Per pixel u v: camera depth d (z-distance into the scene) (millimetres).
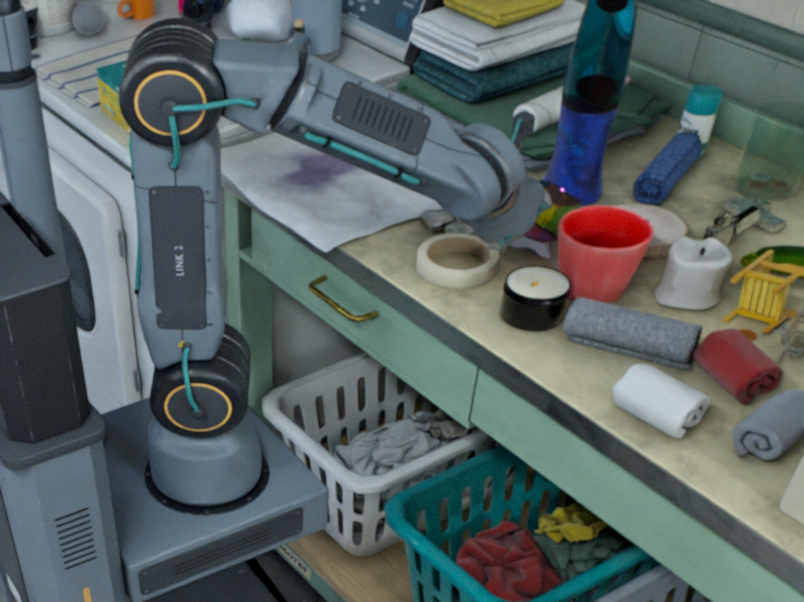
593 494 1417
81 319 2277
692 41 1726
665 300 1447
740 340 1311
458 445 2037
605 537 2066
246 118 1121
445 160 1138
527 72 1774
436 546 1871
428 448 2197
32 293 1089
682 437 1279
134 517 1488
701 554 1302
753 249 1529
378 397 2513
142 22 2170
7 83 1200
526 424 1470
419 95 1837
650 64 1807
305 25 1940
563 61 1797
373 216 1647
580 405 1329
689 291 1423
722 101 1708
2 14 1149
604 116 1539
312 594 2308
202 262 1245
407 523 1909
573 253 1415
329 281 1719
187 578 1492
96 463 1269
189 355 1340
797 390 1243
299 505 1496
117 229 1964
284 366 2288
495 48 1724
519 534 1991
